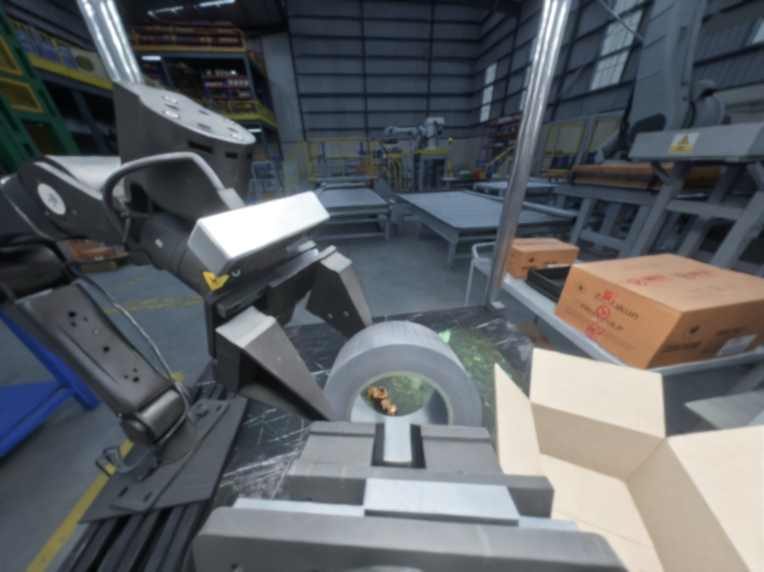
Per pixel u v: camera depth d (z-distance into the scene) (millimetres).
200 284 177
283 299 189
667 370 614
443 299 2475
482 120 23621
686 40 2555
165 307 2497
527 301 931
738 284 645
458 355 709
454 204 4077
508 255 817
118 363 347
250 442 505
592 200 2284
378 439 110
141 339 2040
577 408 397
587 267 767
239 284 153
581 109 14057
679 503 322
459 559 54
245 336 133
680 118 2687
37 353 1244
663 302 577
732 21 2087
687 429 1248
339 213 3812
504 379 397
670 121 2708
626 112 3105
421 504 64
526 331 1457
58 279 317
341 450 85
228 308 145
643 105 2907
